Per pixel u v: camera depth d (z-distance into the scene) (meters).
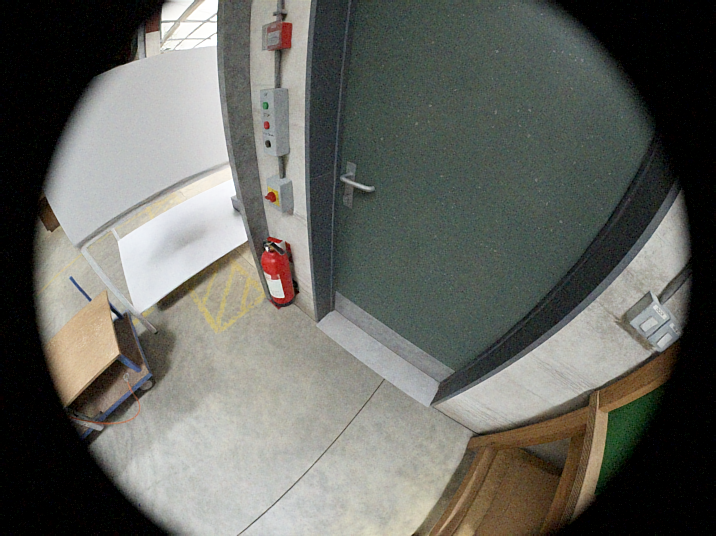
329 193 0.892
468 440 1.024
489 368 0.739
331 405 1.138
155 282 1.253
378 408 1.153
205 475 0.713
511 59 0.319
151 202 0.870
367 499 0.784
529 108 0.368
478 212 0.614
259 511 0.653
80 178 0.456
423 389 1.246
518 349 0.602
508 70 0.341
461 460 0.939
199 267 1.411
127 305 0.939
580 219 0.418
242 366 1.211
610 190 0.326
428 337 1.094
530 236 0.542
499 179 0.521
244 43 0.508
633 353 0.308
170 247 1.506
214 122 0.934
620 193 0.308
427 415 1.137
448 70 0.426
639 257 0.246
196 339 1.263
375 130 0.665
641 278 0.254
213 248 1.558
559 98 0.305
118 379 0.730
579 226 0.428
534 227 0.521
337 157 0.793
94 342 0.622
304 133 0.646
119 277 1.445
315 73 0.506
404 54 0.457
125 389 0.713
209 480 0.700
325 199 0.893
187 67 0.620
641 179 0.237
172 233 1.624
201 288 1.549
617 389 0.332
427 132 0.571
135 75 0.439
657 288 0.225
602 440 0.293
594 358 0.408
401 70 0.494
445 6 0.306
